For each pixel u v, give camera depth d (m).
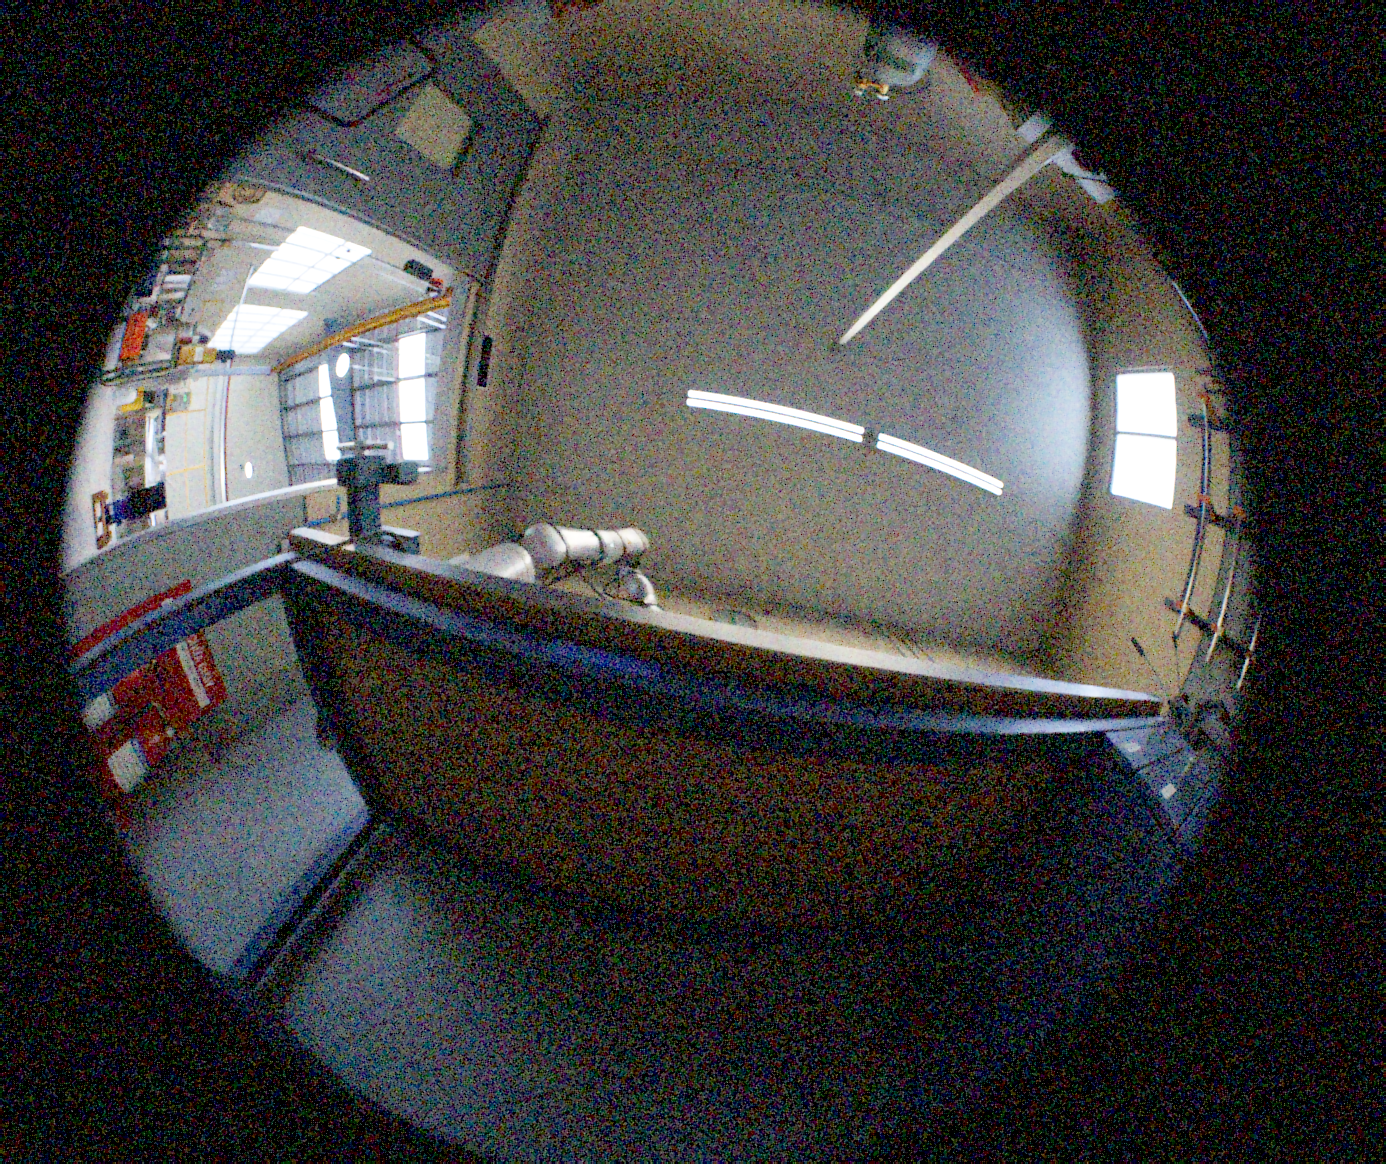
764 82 0.751
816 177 1.252
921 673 0.271
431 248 0.948
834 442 1.994
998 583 2.006
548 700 0.284
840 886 0.394
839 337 1.613
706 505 2.279
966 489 1.873
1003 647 2.140
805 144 1.147
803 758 0.314
